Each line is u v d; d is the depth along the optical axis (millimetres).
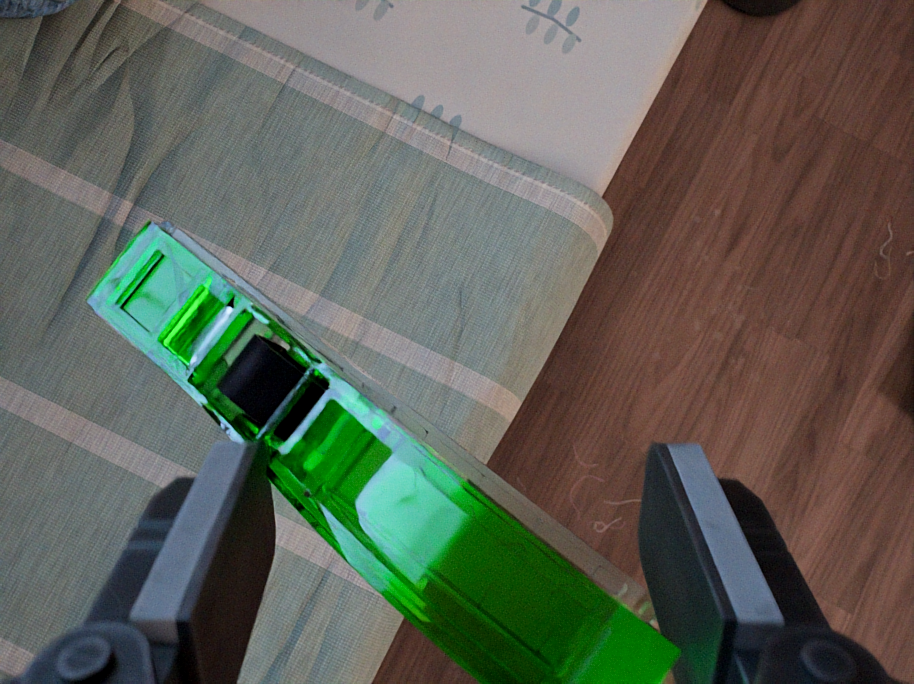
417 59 370
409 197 359
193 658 90
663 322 1278
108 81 361
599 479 1236
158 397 341
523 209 356
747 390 1267
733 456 1250
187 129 359
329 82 365
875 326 1291
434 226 357
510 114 368
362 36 371
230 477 110
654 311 1280
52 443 336
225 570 101
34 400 338
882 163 1334
